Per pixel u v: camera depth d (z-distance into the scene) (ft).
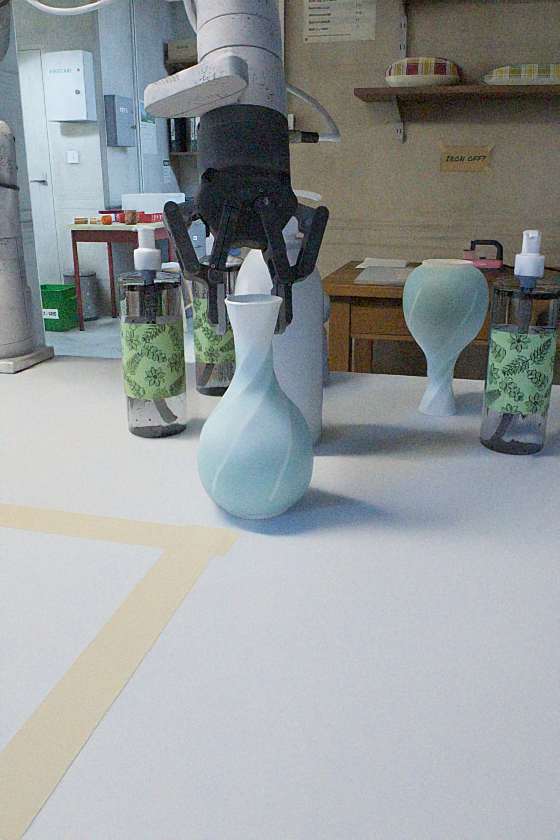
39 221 18.031
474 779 1.069
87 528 1.853
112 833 0.979
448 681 1.285
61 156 17.322
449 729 1.170
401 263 7.639
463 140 7.513
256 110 1.768
